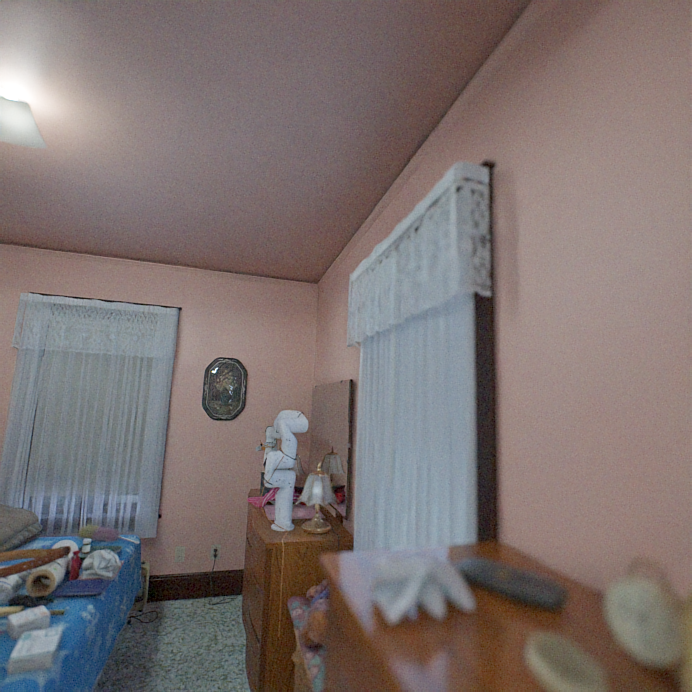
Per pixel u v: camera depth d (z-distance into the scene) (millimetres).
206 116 1516
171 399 3041
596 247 811
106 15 1113
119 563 1841
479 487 1085
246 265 3149
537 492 911
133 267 3086
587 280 827
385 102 1415
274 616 1851
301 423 2189
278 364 3326
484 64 1214
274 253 2879
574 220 871
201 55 1243
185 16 1114
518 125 1078
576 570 792
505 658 505
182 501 2967
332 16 1102
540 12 1010
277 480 2110
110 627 1771
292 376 3347
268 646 1825
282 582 1883
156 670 2094
